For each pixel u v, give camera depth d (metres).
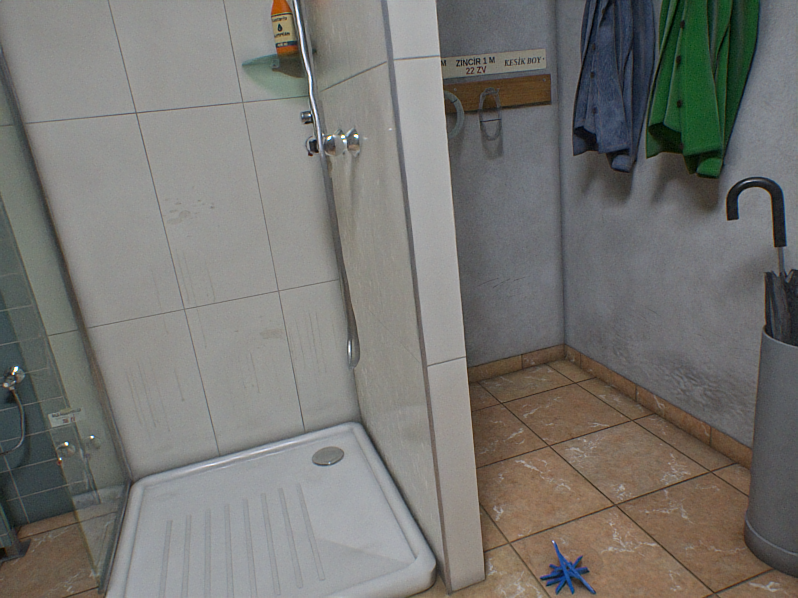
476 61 2.060
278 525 1.612
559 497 1.643
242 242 1.805
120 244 1.694
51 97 1.549
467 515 1.317
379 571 1.405
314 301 1.931
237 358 1.895
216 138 1.705
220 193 1.748
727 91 1.464
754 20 1.351
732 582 1.303
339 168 1.581
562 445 1.888
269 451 1.969
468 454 1.274
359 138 1.307
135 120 1.625
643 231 1.898
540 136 2.222
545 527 1.534
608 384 2.244
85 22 1.531
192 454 1.930
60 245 1.624
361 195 1.399
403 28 0.995
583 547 1.452
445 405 1.221
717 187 1.584
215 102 1.680
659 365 1.955
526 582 1.366
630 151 1.759
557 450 1.865
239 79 1.685
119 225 1.680
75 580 1.548
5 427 1.721
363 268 1.544
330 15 1.335
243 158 1.743
